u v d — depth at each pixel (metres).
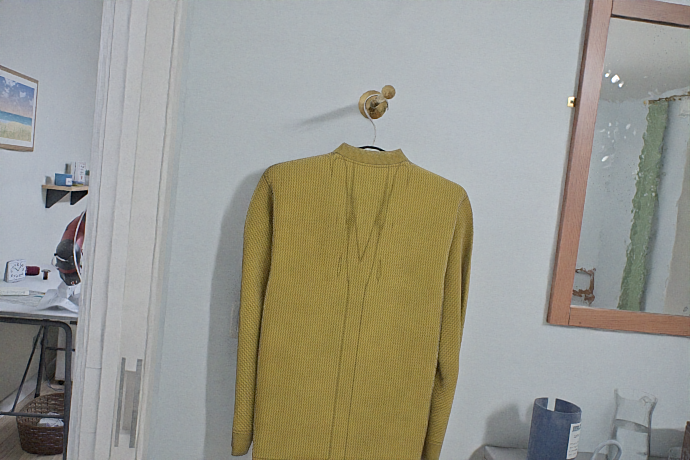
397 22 1.307
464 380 1.388
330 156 1.242
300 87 1.297
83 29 3.859
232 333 1.315
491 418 1.403
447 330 1.286
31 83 3.117
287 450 1.269
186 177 1.287
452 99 1.333
